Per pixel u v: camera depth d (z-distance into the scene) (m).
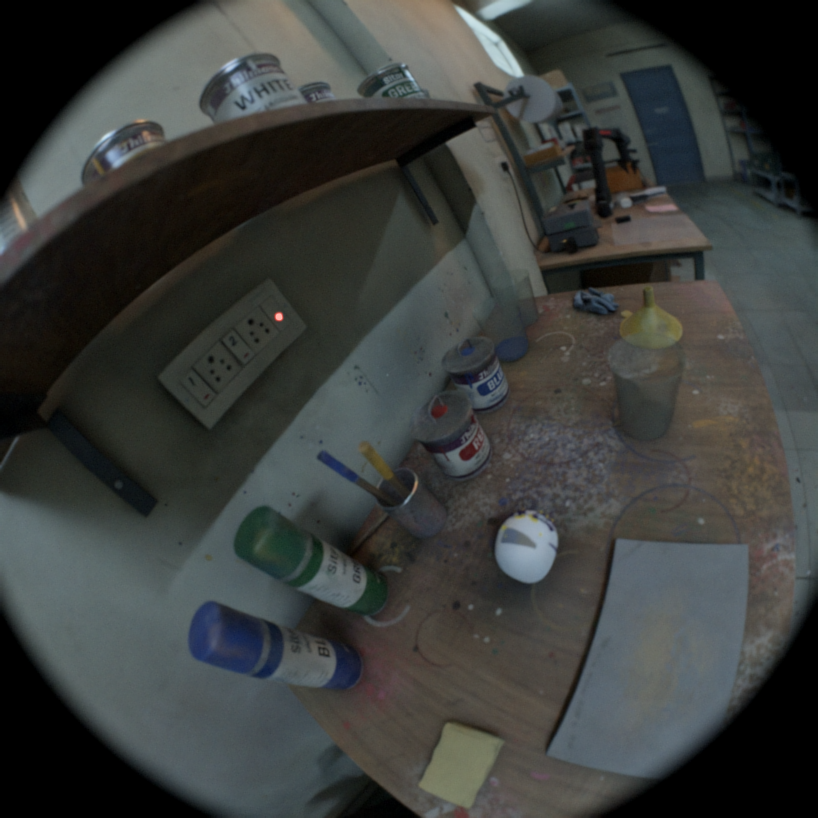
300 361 0.416
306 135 0.183
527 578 0.256
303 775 0.344
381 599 0.343
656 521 0.247
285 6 0.239
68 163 0.126
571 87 1.863
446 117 0.332
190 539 0.296
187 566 0.288
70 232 0.071
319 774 0.375
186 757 0.187
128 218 0.109
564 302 0.643
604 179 0.960
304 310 0.415
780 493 0.152
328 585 0.286
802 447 0.505
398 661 0.282
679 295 0.440
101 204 0.077
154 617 0.241
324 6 0.280
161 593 0.255
